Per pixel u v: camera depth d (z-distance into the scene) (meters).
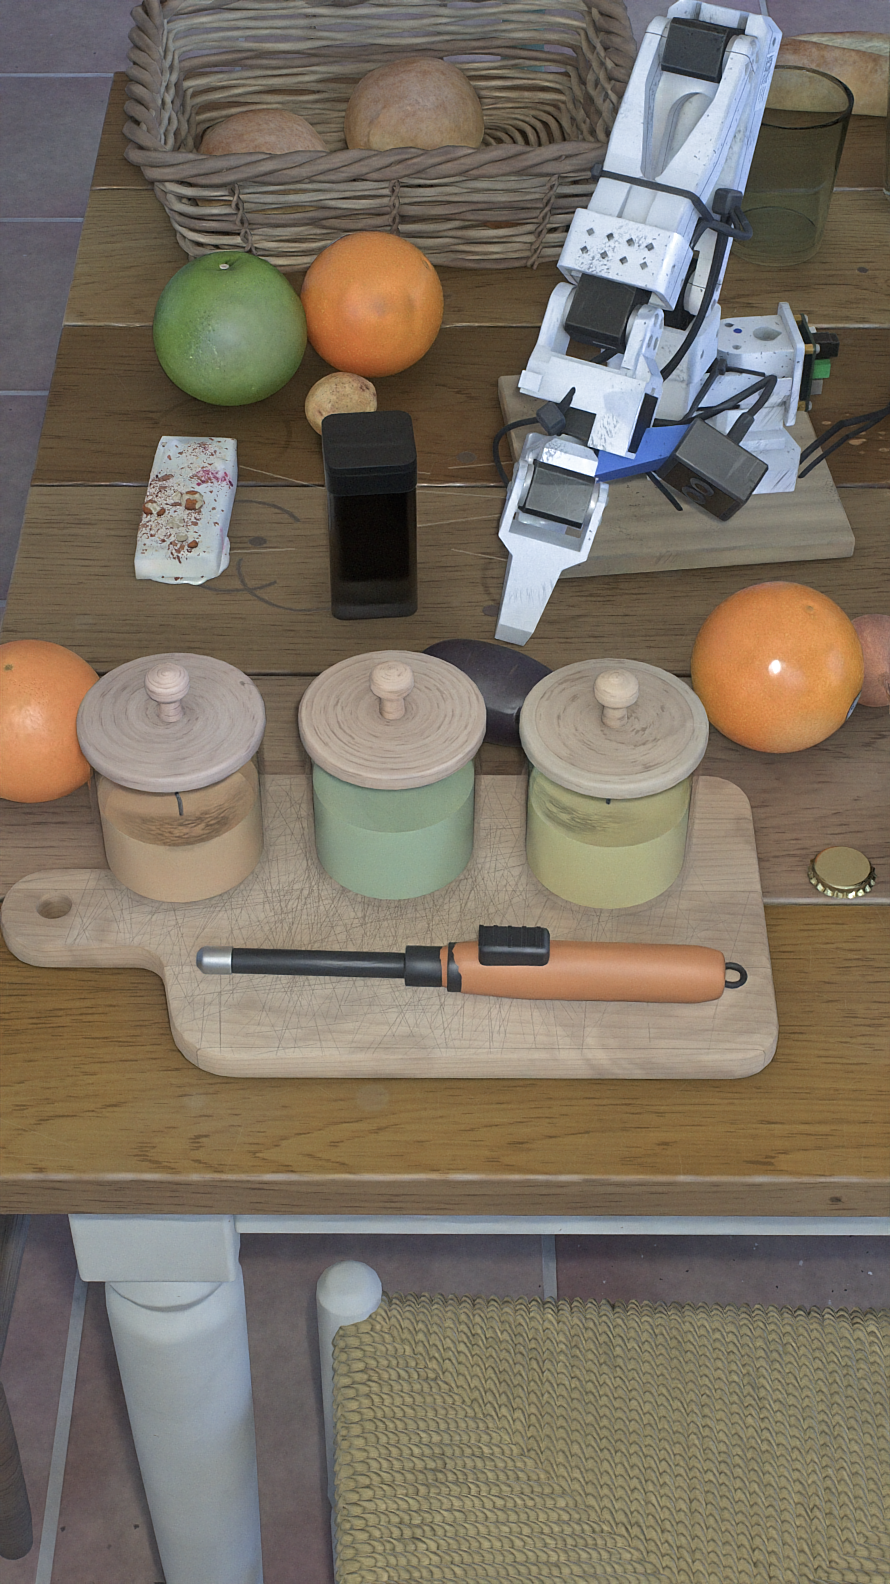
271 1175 0.970
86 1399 1.752
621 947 0.999
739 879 1.064
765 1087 1.001
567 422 1.110
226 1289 1.174
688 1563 1.186
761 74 1.129
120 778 0.992
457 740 1.003
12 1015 1.029
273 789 1.105
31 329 2.734
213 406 1.345
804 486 1.270
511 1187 0.972
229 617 1.216
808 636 1.088
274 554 1.251
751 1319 1.283
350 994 1.017
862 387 1.357
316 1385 1.760
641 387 1.094
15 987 1.040
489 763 1.140
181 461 1.281
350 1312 1.276
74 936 1.040
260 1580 1.400
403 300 1.309
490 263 1.440
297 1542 1.671
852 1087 1.001
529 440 1.134
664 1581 1.179
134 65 1.448
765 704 1.091
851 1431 1.235
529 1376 1.260
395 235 1.334
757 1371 1.261
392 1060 0.994
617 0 1.508
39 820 1.113
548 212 1.411
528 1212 0.985
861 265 1.447
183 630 1.208
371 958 1.005
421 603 1.223
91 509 1.279
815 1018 1.027
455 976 0.999
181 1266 1.112
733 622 1.100
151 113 1.410
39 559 1.249
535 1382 1.255
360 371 1.338
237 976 1.024
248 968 1.007
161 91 1.443
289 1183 0.971
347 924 1.045
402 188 1.394
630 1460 1.226
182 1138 0.982
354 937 1.040
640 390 1.094
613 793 0.987
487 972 0.997
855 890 1.076
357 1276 1.283
